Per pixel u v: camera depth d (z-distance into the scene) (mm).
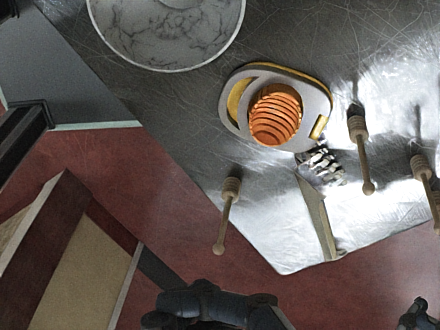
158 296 247
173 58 385
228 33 361
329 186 510
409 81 413
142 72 453
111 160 1660
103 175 1715
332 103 439
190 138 497
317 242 569
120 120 1215
